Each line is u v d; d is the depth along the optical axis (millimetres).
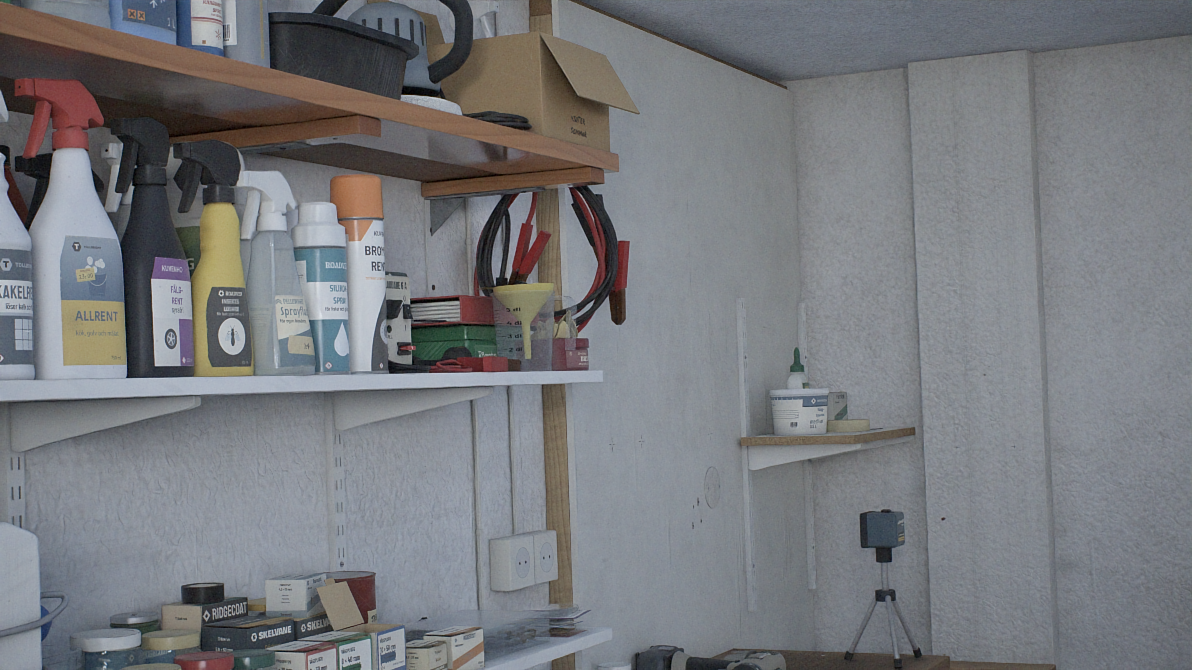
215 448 2241
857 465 4111
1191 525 3784
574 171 2607
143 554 2108
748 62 3931
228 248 1871
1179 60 3806
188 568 2182
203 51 1811
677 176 3509
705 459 3574
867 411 4102
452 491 2772
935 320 3962
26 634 1555
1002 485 3892
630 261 3284
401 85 2153
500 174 2669
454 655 2225
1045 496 3851
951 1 3364
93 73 1726
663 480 3376
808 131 4173
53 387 1586
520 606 2957
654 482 3338
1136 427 3836
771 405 3783
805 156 4175
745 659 3139
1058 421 3910
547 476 3055
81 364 1648
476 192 2688
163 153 1789
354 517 2519
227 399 2268
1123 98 3856
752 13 3408
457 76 2525
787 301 4071
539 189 2653
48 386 1580
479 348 2548
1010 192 3892
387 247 2632
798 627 4037
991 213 3910
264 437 2335
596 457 3114
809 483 4117
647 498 3305
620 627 3171
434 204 2738
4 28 1528
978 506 3915
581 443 3062
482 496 2858
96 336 1665
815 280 4161
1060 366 3909
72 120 1676
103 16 1660
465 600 2793
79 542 2010
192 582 2188
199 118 2037
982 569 3909
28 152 1641
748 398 3779
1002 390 3895
